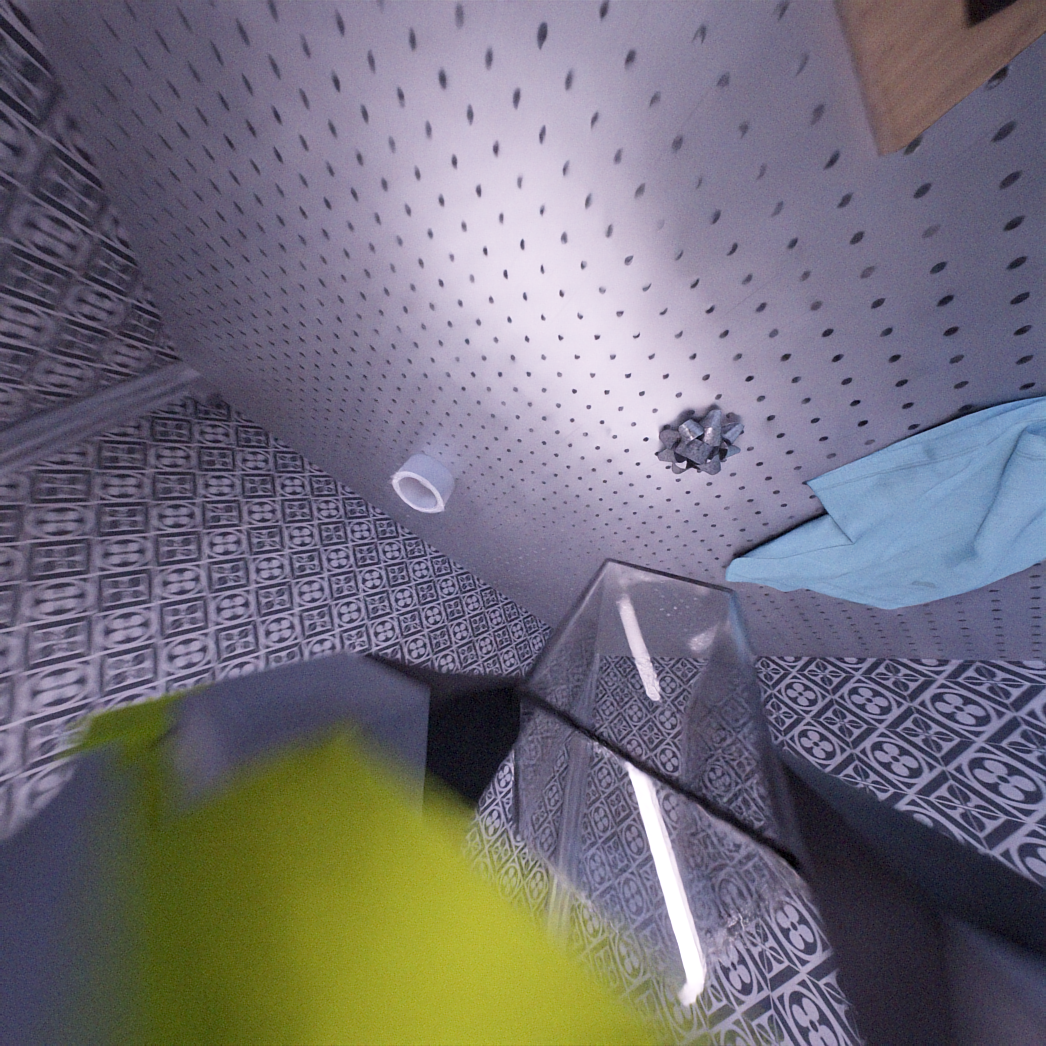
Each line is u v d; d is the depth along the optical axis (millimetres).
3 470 334
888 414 210
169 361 465
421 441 429
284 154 216
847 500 263
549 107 159
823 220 155
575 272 215
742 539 356
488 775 66
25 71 210
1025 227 133
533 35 142
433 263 243
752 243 172
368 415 424
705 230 175
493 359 293
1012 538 217
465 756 59
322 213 240
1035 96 110
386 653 554
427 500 501
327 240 256
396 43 158
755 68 128
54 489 363
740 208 163
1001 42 99
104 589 361
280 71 181
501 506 484
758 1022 332
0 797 268
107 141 249
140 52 195
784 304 187
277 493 536
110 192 287
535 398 311
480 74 157
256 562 478
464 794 58
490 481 444
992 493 215
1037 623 294
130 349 404
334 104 186
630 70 141
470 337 283
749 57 127
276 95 191
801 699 481
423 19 149
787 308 188
